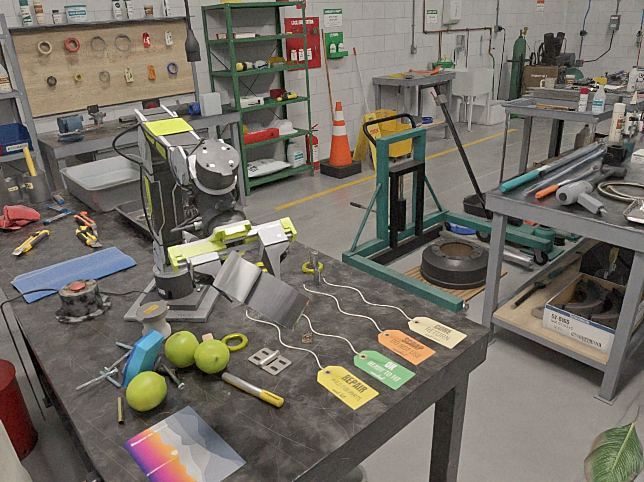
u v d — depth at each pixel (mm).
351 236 3934
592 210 1968
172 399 879
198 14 4572
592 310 2265
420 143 3359
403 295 1170
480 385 2281
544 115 3847
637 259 1850
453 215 3746
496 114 7513
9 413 1910
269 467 732
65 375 954
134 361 861
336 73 5914
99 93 4154
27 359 2636
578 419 2046
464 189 4838
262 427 808
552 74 7624
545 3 8739
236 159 690
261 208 4636
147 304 1066
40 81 3825
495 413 2113
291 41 5342
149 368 918
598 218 1918
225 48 4859
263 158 5558
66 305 1132
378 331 1041
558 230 3833
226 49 4869
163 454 763
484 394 2225
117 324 1116
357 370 929
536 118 7879
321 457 745
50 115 3982
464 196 4654
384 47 6328
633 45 8551
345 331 1048
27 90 3782
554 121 4908
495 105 7448
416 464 1893
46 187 1990
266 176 5179
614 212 1966
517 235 3360
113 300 1217
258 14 4990
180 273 1136
